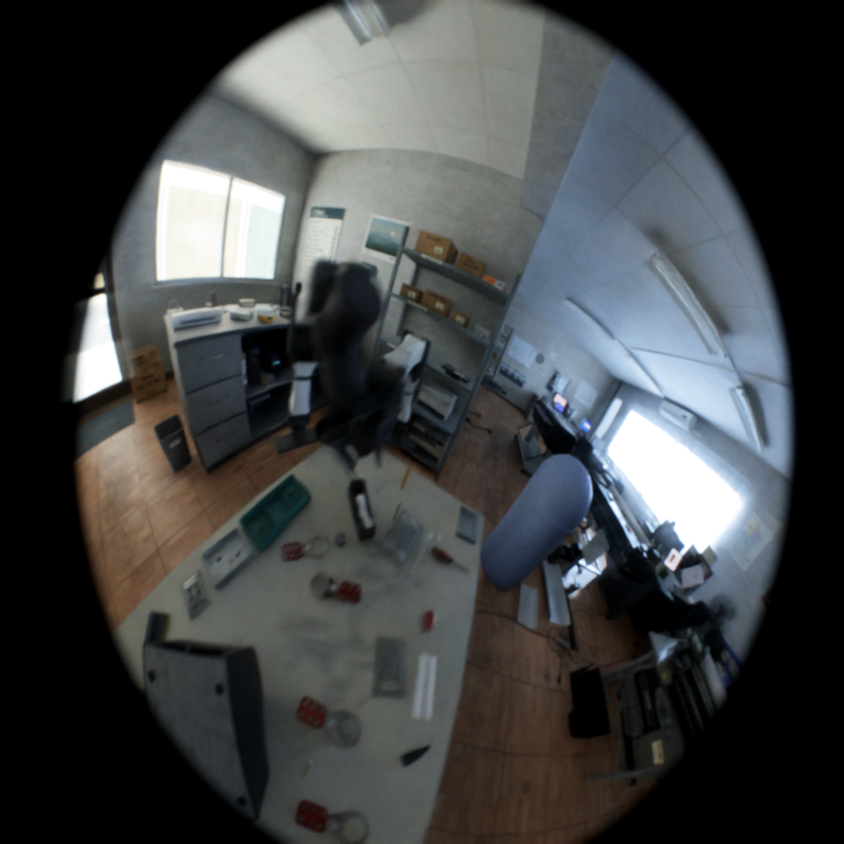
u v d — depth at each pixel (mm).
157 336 792
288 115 714
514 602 1326
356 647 307
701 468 1505
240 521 329
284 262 2055
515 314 5422
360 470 678
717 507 1062
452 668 339
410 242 1699
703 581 781
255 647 206
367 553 477
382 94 656
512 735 601
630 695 467
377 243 1789
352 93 628
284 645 241
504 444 3613
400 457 2100
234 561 281
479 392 5677
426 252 1425
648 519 2413
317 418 1943
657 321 1347
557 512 1016
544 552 1130
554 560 1733
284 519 401
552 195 925
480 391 5827
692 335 937
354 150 1377
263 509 386
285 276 2190
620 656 1041
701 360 997
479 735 595
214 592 215
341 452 234
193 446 929
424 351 547
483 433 3547
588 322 2880
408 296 1636
